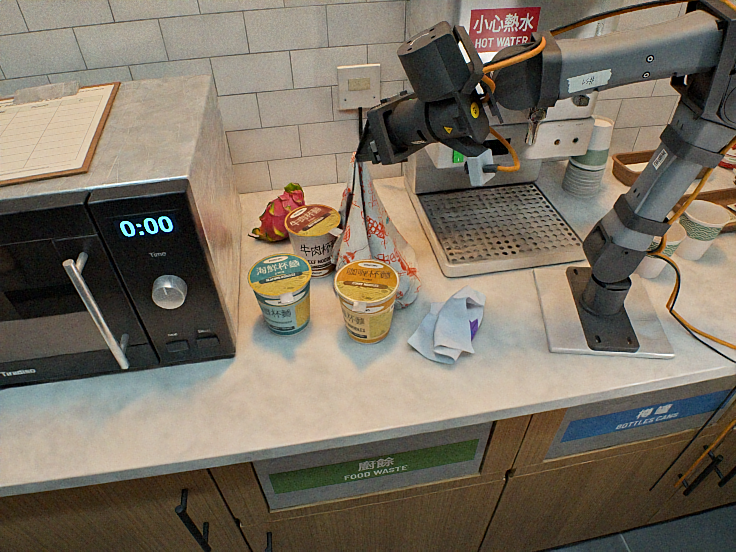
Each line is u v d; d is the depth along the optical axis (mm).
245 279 872
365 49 929
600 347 714
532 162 1014
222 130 866
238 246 889
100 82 882
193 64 892
